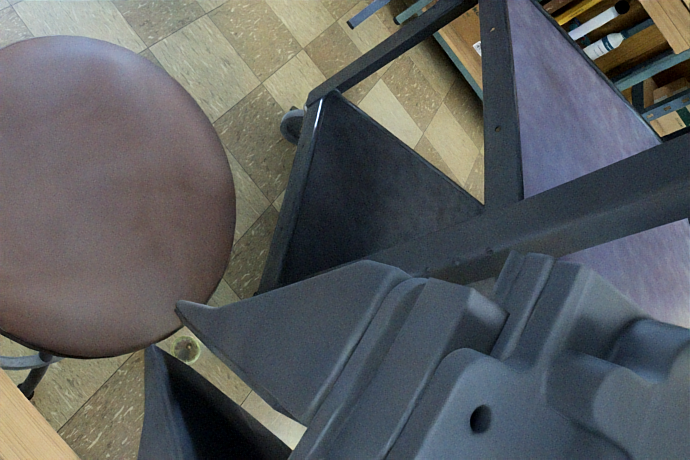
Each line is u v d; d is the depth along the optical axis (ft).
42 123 1.756
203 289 1.802
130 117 1.953
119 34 4.218
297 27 5.461
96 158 1.811
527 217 1.923
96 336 1.539
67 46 1.946
